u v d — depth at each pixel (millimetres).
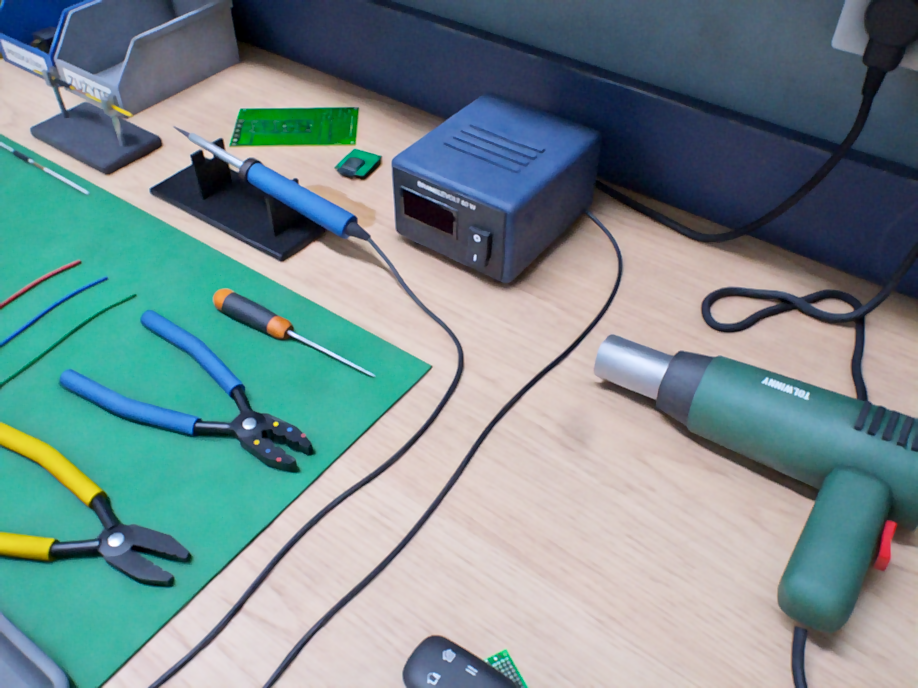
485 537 522
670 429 585
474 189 642
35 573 498
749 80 698
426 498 542
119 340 638
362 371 617
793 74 673
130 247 719
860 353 630
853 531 466
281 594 493
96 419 583
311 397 599
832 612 441
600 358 590
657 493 546
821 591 443
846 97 659
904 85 629
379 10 846
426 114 887
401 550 515
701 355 569
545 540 521
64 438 571
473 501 541
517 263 671
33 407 590
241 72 950
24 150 826
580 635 477
